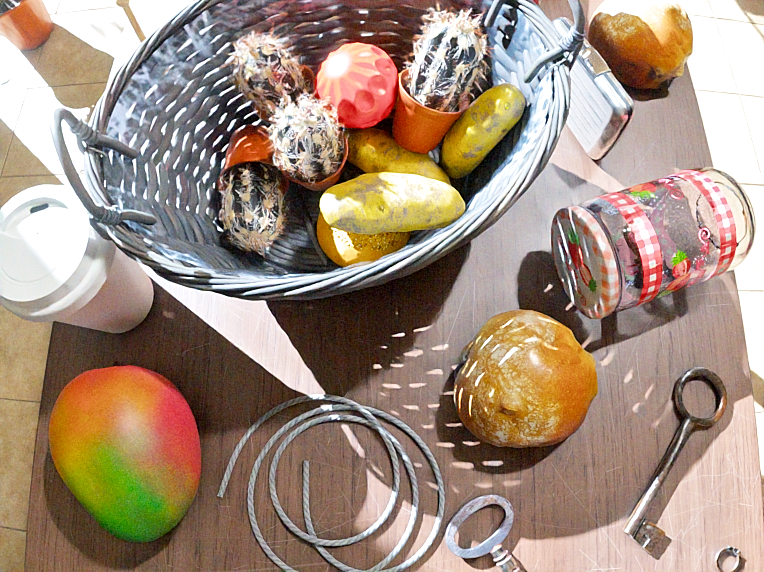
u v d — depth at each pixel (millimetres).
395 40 436
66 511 378
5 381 1183
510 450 394
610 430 397
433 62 359
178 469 332
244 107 440
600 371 411
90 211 285
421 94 381
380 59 382
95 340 421
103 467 311
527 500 382
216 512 380
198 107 405
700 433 395
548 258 440
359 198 370
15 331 1221
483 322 424
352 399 406
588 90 421
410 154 413
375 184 375
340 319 425
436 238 306
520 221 450
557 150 472
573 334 420
